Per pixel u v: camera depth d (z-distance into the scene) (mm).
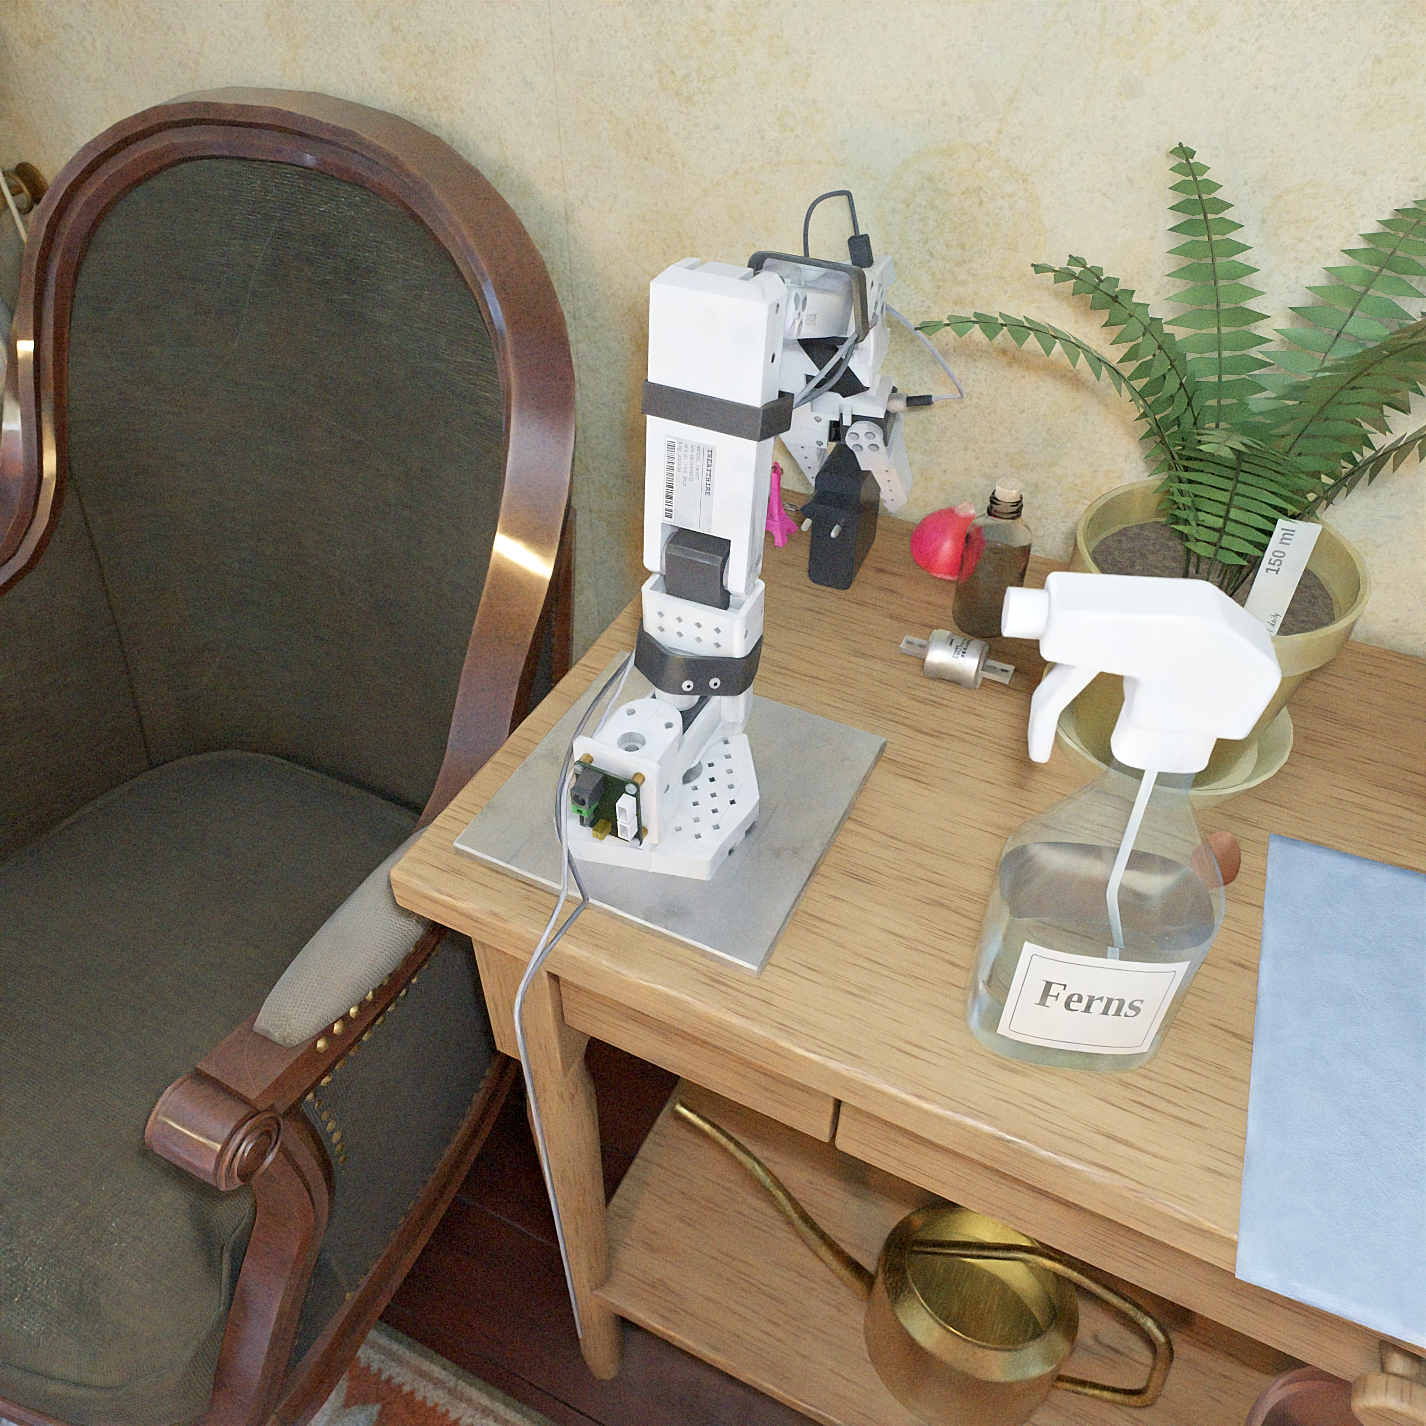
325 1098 685
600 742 524
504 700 810
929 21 637
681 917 552
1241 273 558
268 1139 619
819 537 736
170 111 824
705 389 489
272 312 880
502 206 769
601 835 534
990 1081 501
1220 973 543
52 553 993
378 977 671
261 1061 627
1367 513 696
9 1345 737
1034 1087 499
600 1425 1074
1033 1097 495
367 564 959
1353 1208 459
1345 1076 502
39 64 944
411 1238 901
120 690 1075
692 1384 1100
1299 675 558
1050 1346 799
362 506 929
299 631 1042
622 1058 1350
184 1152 600
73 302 927
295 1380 803
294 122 790
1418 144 575
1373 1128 484
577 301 854
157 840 1017
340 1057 666
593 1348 1035
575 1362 1113
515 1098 1312
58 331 929
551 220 821
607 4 710
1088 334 704
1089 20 604
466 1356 1115
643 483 935
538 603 800
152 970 911
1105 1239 548
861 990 534
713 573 534
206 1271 768
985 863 590
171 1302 751
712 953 539
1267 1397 794
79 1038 866
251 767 1119
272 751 1152
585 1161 796
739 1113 1066
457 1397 1085
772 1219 995
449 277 792
